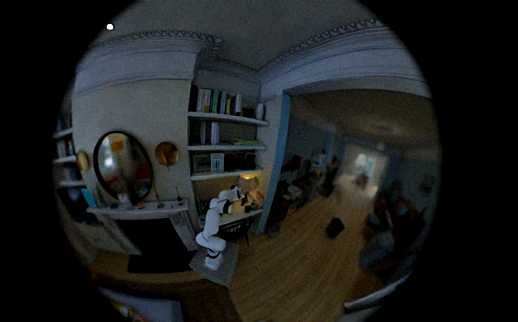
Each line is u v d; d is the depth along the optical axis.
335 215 2.064
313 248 1.283
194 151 1.143
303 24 0.218
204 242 0.570
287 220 2.082
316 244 1.354
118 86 0.283
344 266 0.715
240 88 1.137
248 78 1.107
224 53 0.650
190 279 0.699
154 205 0.731
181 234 0.976
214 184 1.425
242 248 1.382
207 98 0.803
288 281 0.786
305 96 1.431
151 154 0.672
